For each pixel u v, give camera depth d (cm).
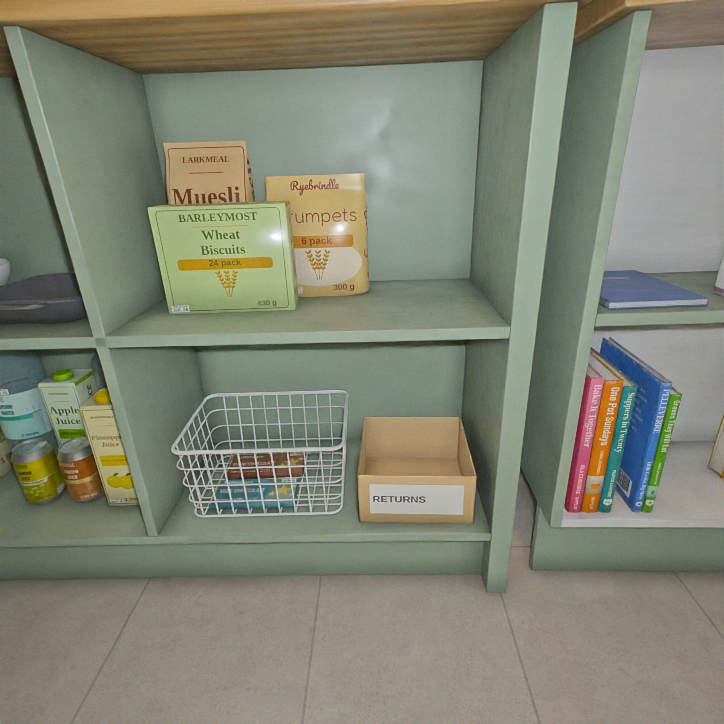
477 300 78.1
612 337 89.9
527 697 69.2
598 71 59.4
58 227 91.2
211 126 83.6
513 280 63.8
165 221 70.9
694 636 77.2
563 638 77.3
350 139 83.8
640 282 74.8
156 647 78.3
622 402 71.5
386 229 89.7
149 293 80.8
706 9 52.6
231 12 50.6
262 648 77.3
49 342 68.1
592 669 72.6
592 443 75.0
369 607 83.5
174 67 76.5
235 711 68.8
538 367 82.8
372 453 101.0
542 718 66.7
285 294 75.6
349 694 70.3
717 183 78.9
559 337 73.0
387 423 97.8
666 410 72.0
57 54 59.5
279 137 84.0
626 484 81.1
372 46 66.7
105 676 74.3
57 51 59.5
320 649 76.8
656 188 79.4
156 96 82.0
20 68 54.8
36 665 76.5
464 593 85.6
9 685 73.9
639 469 77.1
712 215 80.9
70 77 61.8
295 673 73.4
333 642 77.8
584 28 58.8
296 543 87.3
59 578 92.0
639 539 86.1
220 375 102.8
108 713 69.4
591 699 68.8
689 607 82.0
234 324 70.7
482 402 84.4
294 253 78.1
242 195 78.0
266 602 85.2
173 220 70.8
